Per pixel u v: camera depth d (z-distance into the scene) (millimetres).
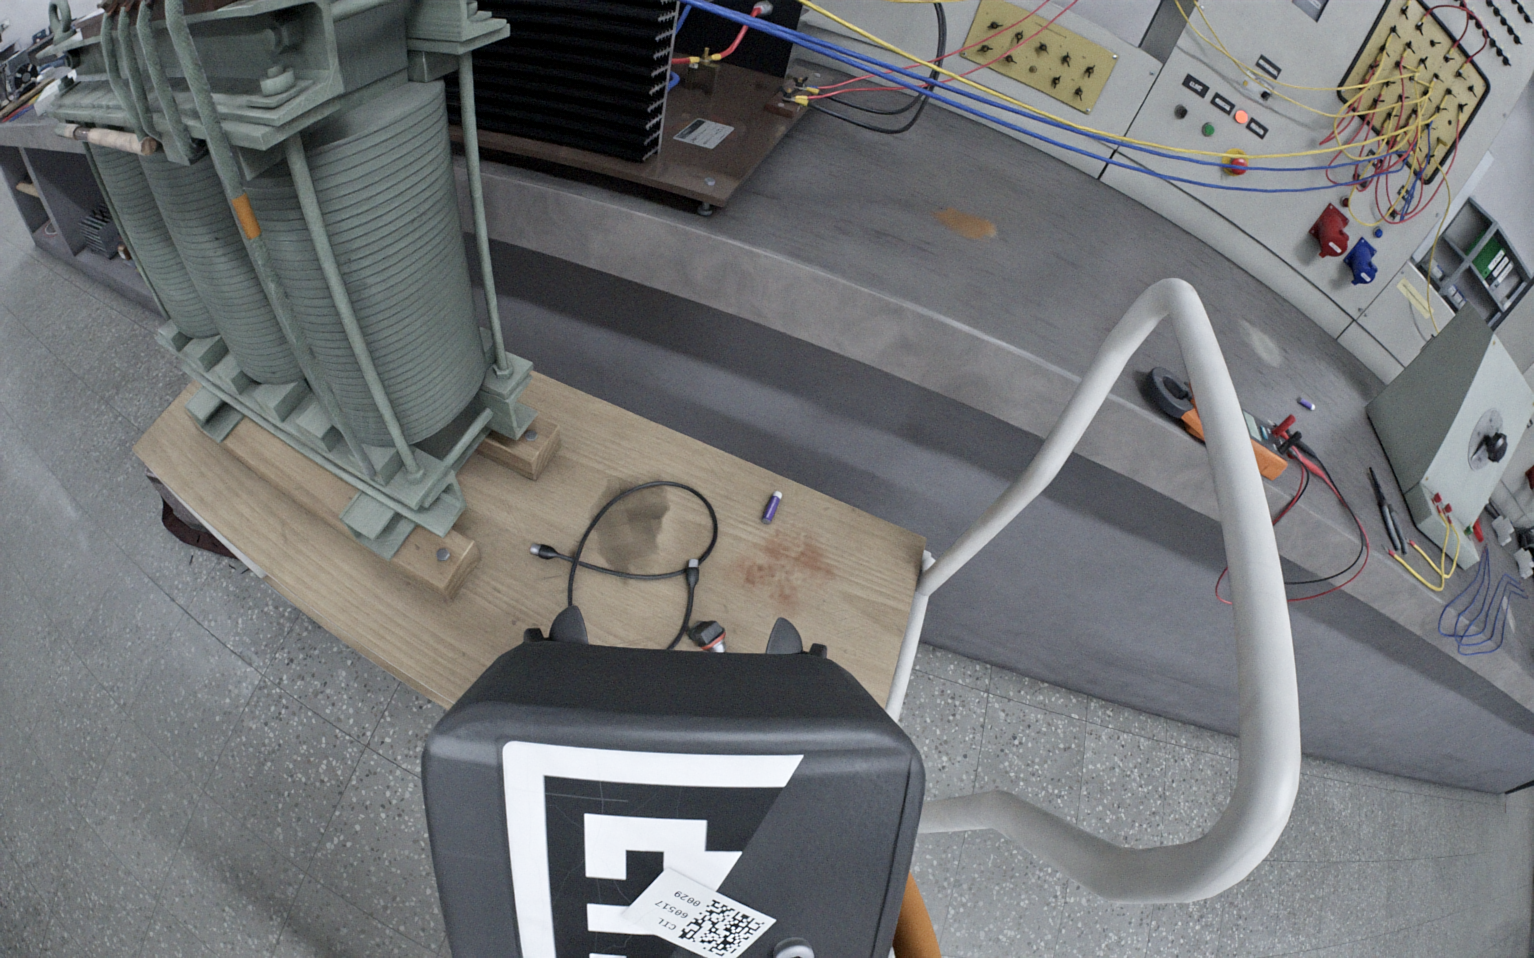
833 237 599
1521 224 1526
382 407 366
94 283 1359
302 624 998
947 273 606
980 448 765
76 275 1360
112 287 1343
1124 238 833
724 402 858
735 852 51
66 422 1041
